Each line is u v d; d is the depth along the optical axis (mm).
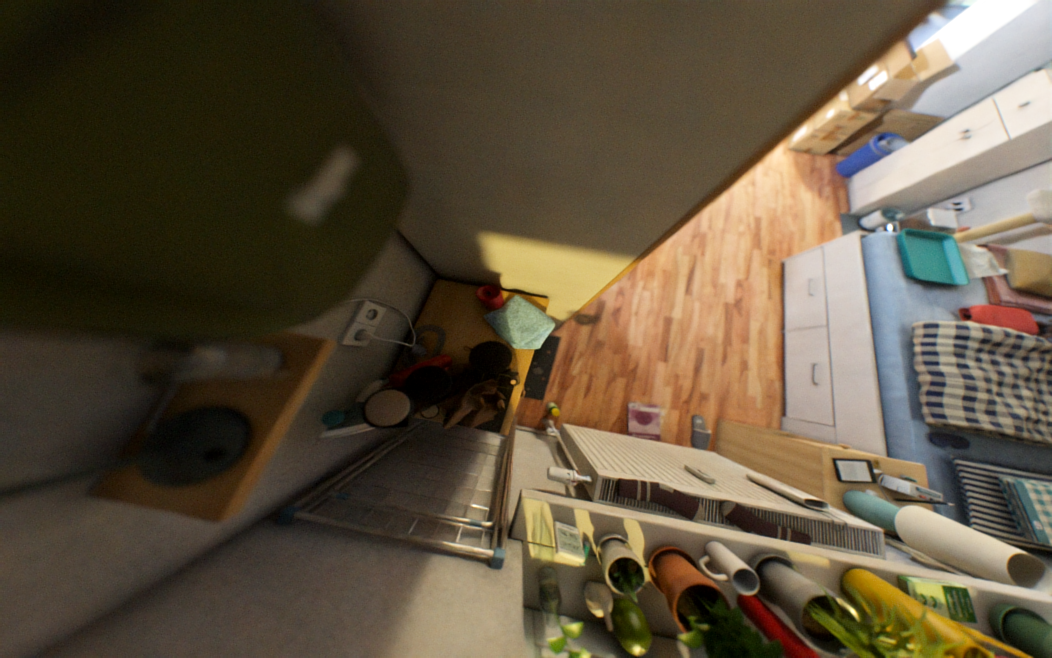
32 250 73
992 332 959
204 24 83
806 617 416
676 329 1598
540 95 212
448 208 408
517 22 169
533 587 482
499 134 256
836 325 1334
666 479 748
